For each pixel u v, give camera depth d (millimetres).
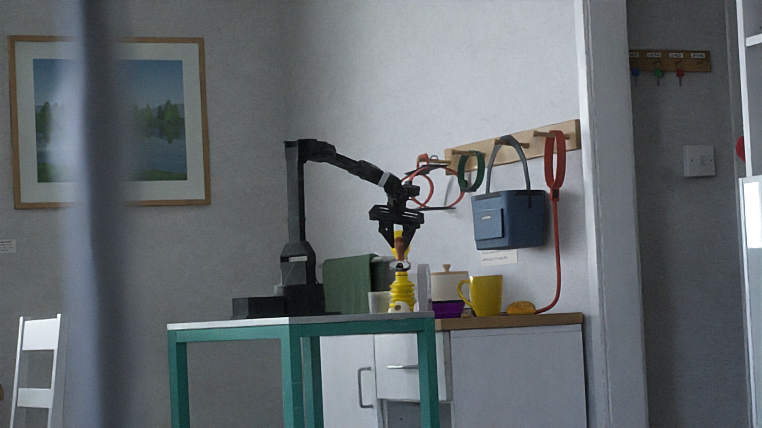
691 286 5444
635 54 5404
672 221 5433
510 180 5623
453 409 5068
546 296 5444
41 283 6845
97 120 533
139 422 536
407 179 6267
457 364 5077
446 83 5990
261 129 7208
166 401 6997
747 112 4037
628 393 5159
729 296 5492
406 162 6271
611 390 5139
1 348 6774
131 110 539
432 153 6093
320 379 5285
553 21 5370
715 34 5530
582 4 5192
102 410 530
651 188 5413
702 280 5460
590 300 5190
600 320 5150
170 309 7025
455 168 5906
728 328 5483
